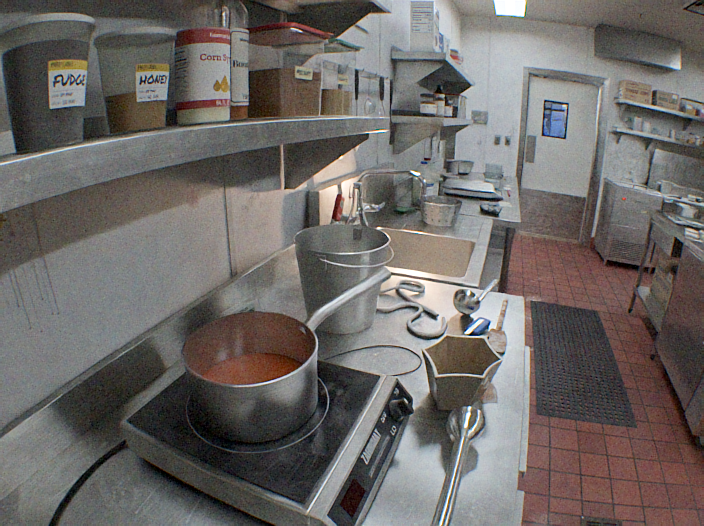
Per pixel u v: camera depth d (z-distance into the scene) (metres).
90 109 0.573
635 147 4.003
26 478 0.481
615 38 3.427
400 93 2.286
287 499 0.457
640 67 3.635
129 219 0.714
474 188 2.564
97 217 0.640
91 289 0.649
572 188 4.604
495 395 0.772
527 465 1.640
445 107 2.577
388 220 1.986
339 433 0.568
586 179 4.493
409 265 1.874
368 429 0.582
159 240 0.802
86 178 0.320
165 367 0.822
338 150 1.142
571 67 3.992
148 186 0.746
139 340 0.747
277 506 0.455
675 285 2.075
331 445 0.545
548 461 1.648
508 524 0.489
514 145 4.613
